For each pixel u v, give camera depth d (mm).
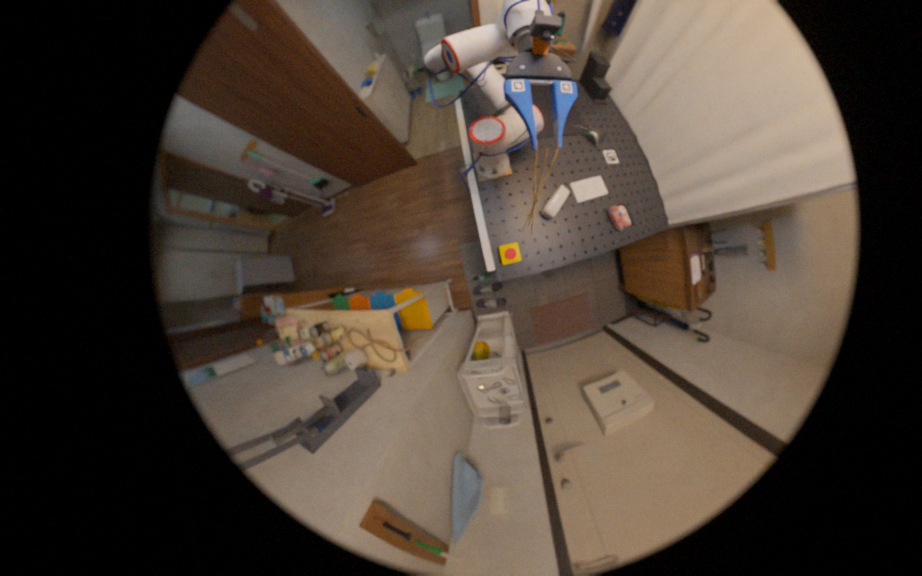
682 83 313
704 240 599
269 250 1469
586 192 656
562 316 1358
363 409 254
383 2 618
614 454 256
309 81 345
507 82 186
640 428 319
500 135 451
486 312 1382
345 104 610
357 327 518
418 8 862
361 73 812
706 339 482
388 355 504
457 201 1515
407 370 501
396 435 197
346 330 514
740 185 237
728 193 293
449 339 816
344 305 918
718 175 320
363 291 1350
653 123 558
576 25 733
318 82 385
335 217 1518
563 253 627
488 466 312
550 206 573
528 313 1377
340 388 313
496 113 473
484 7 381
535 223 643
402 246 1465
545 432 494
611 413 439
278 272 1139
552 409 646
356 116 736
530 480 230
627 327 1153
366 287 1410
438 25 1101
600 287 1396
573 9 591
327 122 644
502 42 209
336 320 519
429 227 1486
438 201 1517
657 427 276
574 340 1327
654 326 938
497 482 232
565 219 656
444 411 435
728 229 477
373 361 497
